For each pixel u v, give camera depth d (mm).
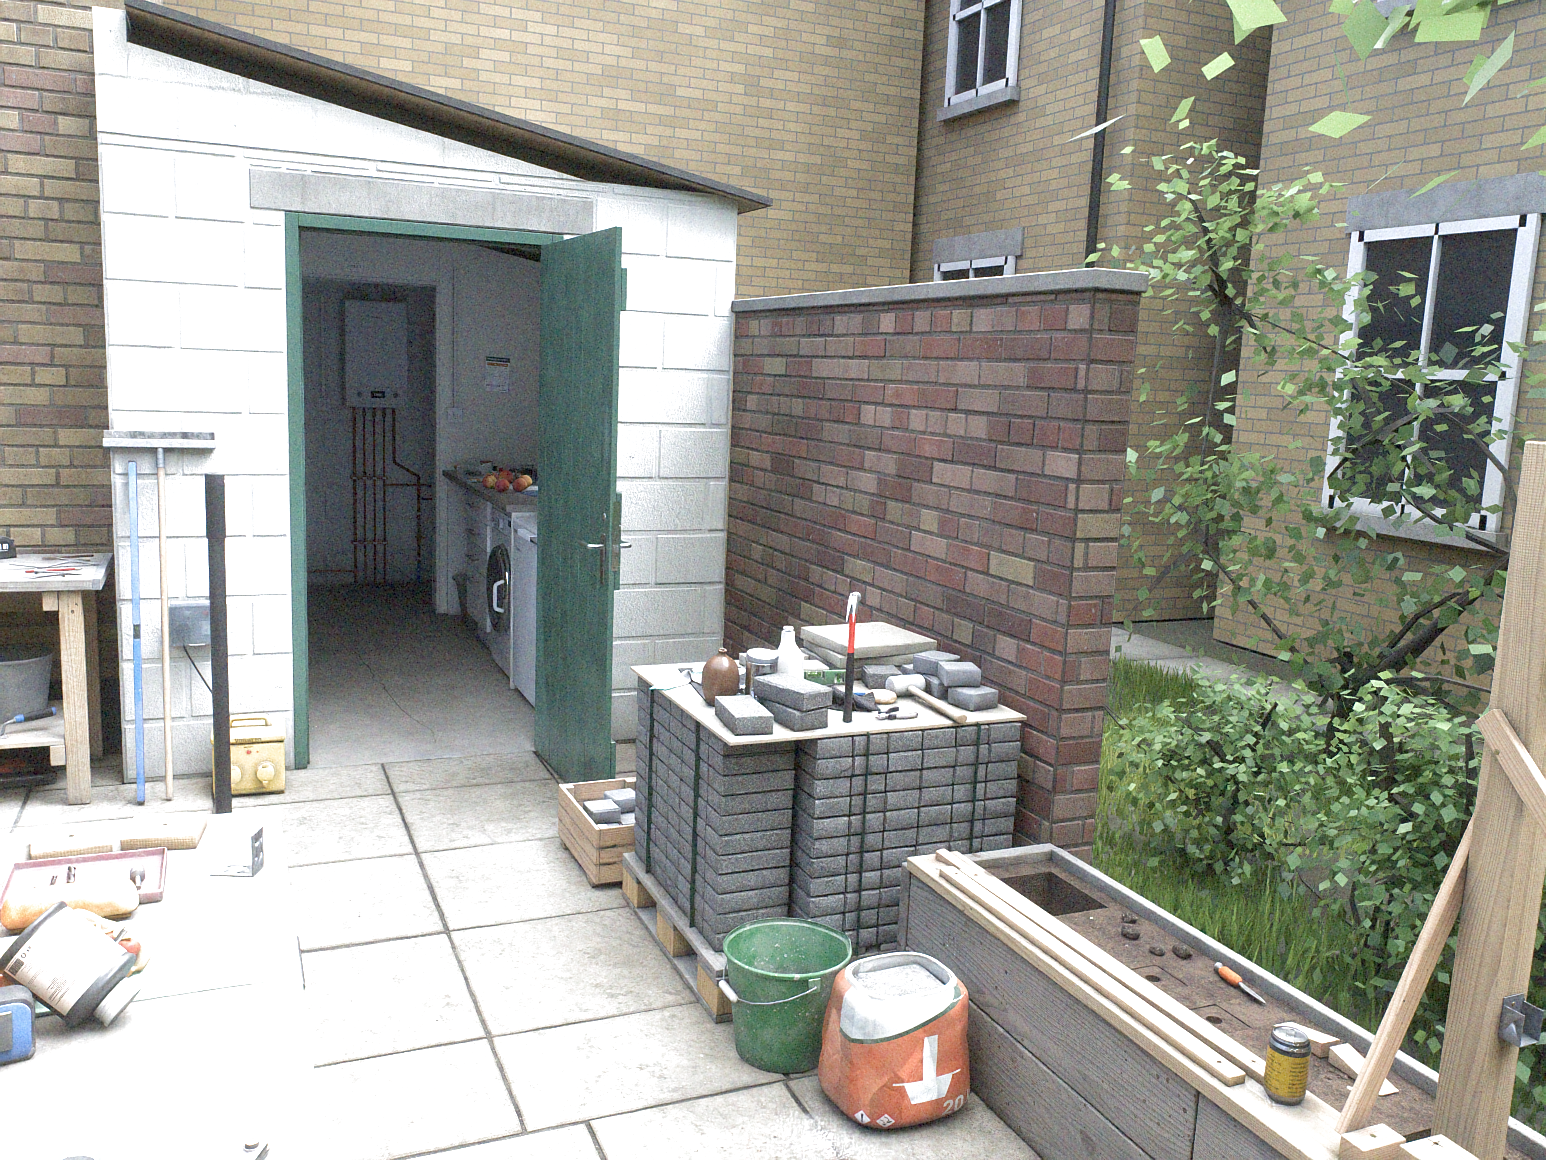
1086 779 3353
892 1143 2661
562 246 4639
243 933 1556
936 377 3805
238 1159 1106
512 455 7952
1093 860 4288
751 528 5166
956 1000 2702
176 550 4578
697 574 5402
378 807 4506
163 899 1652
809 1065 2920
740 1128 2691
